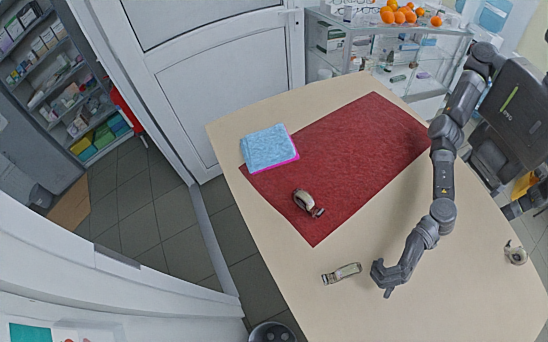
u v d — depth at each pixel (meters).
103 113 1.517
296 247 0.591
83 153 1.628
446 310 0.513
